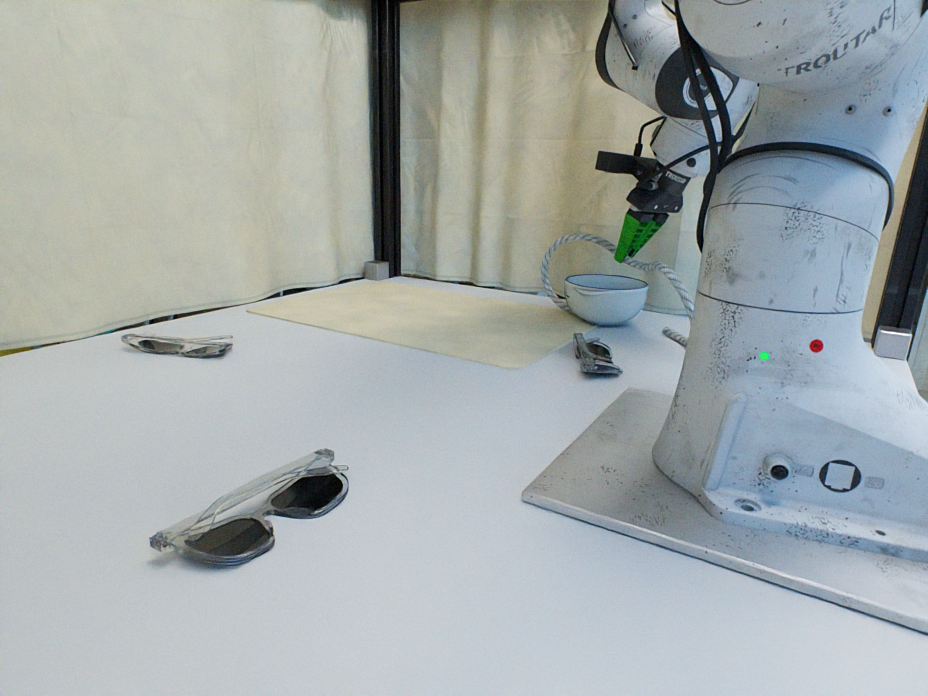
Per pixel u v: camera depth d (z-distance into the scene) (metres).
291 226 1.122
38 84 0.714
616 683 0.288
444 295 1.117
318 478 0.452
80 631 0.310
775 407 0.400
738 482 0.422
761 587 0.358
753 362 0.409
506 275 1.201
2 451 0.494
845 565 0.366
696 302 0.452
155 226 0.889
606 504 0.424
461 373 0.712
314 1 1.047
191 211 0.925
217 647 0.303
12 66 0.691
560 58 1.055
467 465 0.494
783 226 0.381
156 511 0.417
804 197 0.373
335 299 1.058
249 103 0.977
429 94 1.207
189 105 0.890
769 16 0.306
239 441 0.524
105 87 0.790
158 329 0.855
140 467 0.475
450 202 1.234
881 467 0.385
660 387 0.685
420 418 0.582
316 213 1.141
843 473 0.396
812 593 0.350
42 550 0.372
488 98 1.125
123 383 0.649
